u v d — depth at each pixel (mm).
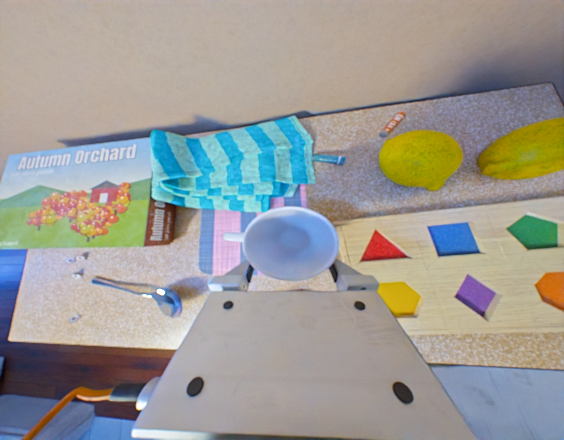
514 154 172
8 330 1121
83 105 252
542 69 229
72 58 189
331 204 241
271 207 252
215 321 88
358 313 89
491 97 235
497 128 227
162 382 64
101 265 279
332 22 167
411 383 61
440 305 190
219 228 258
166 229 250
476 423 240
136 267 269
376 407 56
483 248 195
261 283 235
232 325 85
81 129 304
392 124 234
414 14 164
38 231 243
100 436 908
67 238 233
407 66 216
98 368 980
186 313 243
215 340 79
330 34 177
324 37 180
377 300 97
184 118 289
